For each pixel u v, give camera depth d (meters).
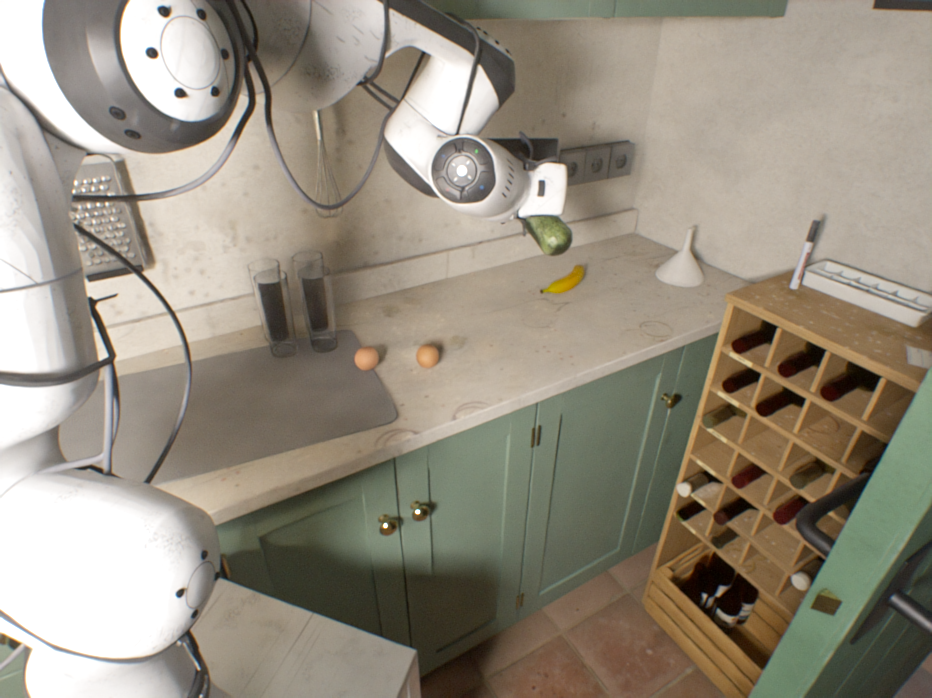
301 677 0.629
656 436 1.360
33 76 0.287
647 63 1.410
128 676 0.399
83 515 0.337
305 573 0.967
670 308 1.234
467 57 0.578
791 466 1.110
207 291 1.117
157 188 0.987
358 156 1.146
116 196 0.397
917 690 1.381
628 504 1.466
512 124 1.294
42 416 0.319
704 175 1.392
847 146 1.092
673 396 1.262
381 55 0.489
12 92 0.303
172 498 0.374
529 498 1.204
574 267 1.359
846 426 1.064
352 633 0.673
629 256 1.482
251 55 0.378
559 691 1.397
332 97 0.481
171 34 0.280
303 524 0.910
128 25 0.268
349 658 0.647
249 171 1.052
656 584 1.511
